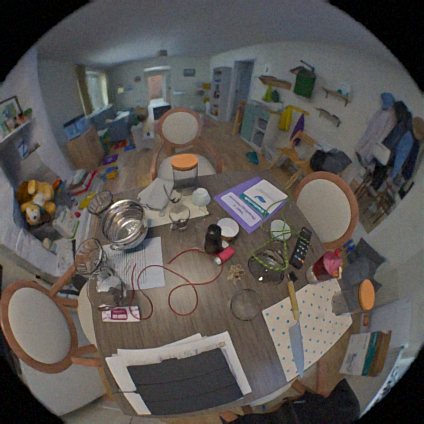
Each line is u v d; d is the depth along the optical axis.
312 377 0.464
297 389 0.226
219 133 2.952
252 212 0.534
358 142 0.790
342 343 0.602
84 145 1.462
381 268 0.777
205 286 0.371
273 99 1.769
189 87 3.791
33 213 0.564
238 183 0.642
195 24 0.662
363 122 0.665
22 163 0.484
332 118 1.054
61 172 1.042
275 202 0.565
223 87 2.804
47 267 0.664
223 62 2.473
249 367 0.228
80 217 1.153
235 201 0.563
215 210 0.536
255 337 0.283
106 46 0.654
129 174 1.862
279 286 0.372
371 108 0.459
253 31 0.733
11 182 0.441
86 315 0.431
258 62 1.567
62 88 0.700
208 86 3.568
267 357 0.243
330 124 1.129
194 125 1.128
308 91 1.069
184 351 0.242
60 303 0.347
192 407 0.126
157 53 1.540
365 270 0.870
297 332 0.273
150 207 0.522
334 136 1.158
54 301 0.318
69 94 0.955
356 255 1.121
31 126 0.398
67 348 0.202
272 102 1.902
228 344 0.259
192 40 1.324
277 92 1.619
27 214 0.526
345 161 1.070
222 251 0.410
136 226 0.462
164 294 0.348
